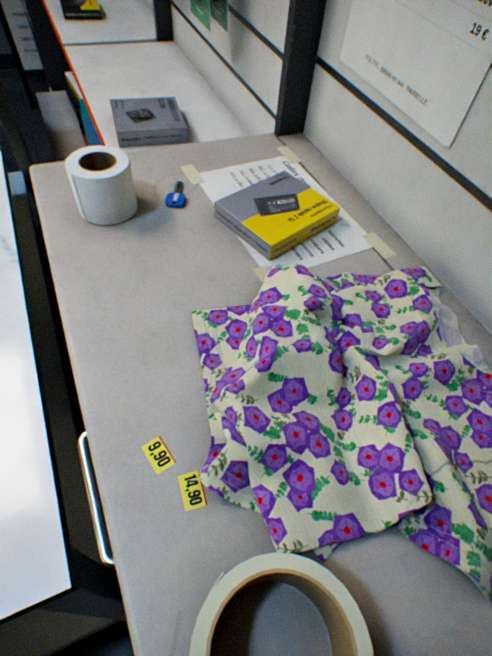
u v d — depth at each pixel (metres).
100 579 0.557
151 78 0.912
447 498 0.289
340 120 0.531
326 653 0.245
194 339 0.374
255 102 0.736
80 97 1.406
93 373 0.344
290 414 0.316
